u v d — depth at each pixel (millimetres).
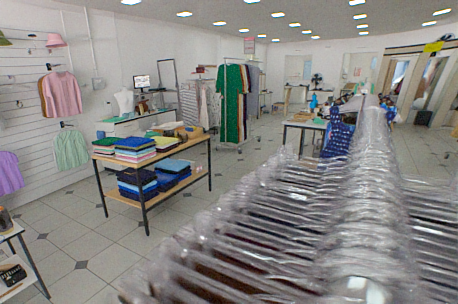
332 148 1316
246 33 6369
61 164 3478
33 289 1871
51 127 3329
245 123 4785
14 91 2823
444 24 5957
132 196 2488
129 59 4118
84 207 3098
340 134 1262
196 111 5207
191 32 5210
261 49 8338
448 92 5755
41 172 3370
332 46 7516
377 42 6823
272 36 6920
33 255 2263
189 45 5271
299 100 11607
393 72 6311
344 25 5294
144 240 2422
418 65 5856
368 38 6902
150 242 2389
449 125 6471
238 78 4083
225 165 4172
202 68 4968
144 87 4305
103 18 3516
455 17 5352
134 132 3970
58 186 3662
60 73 2980
